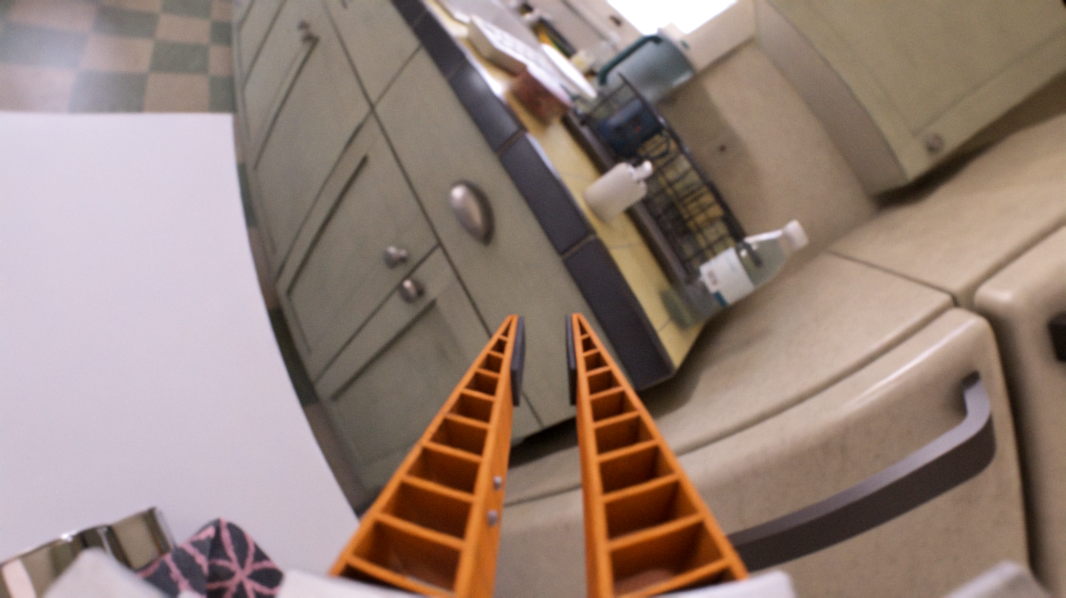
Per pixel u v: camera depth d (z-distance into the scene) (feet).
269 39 2.812
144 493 0.465
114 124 0.635
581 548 1.000
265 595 0.548
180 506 0.522
